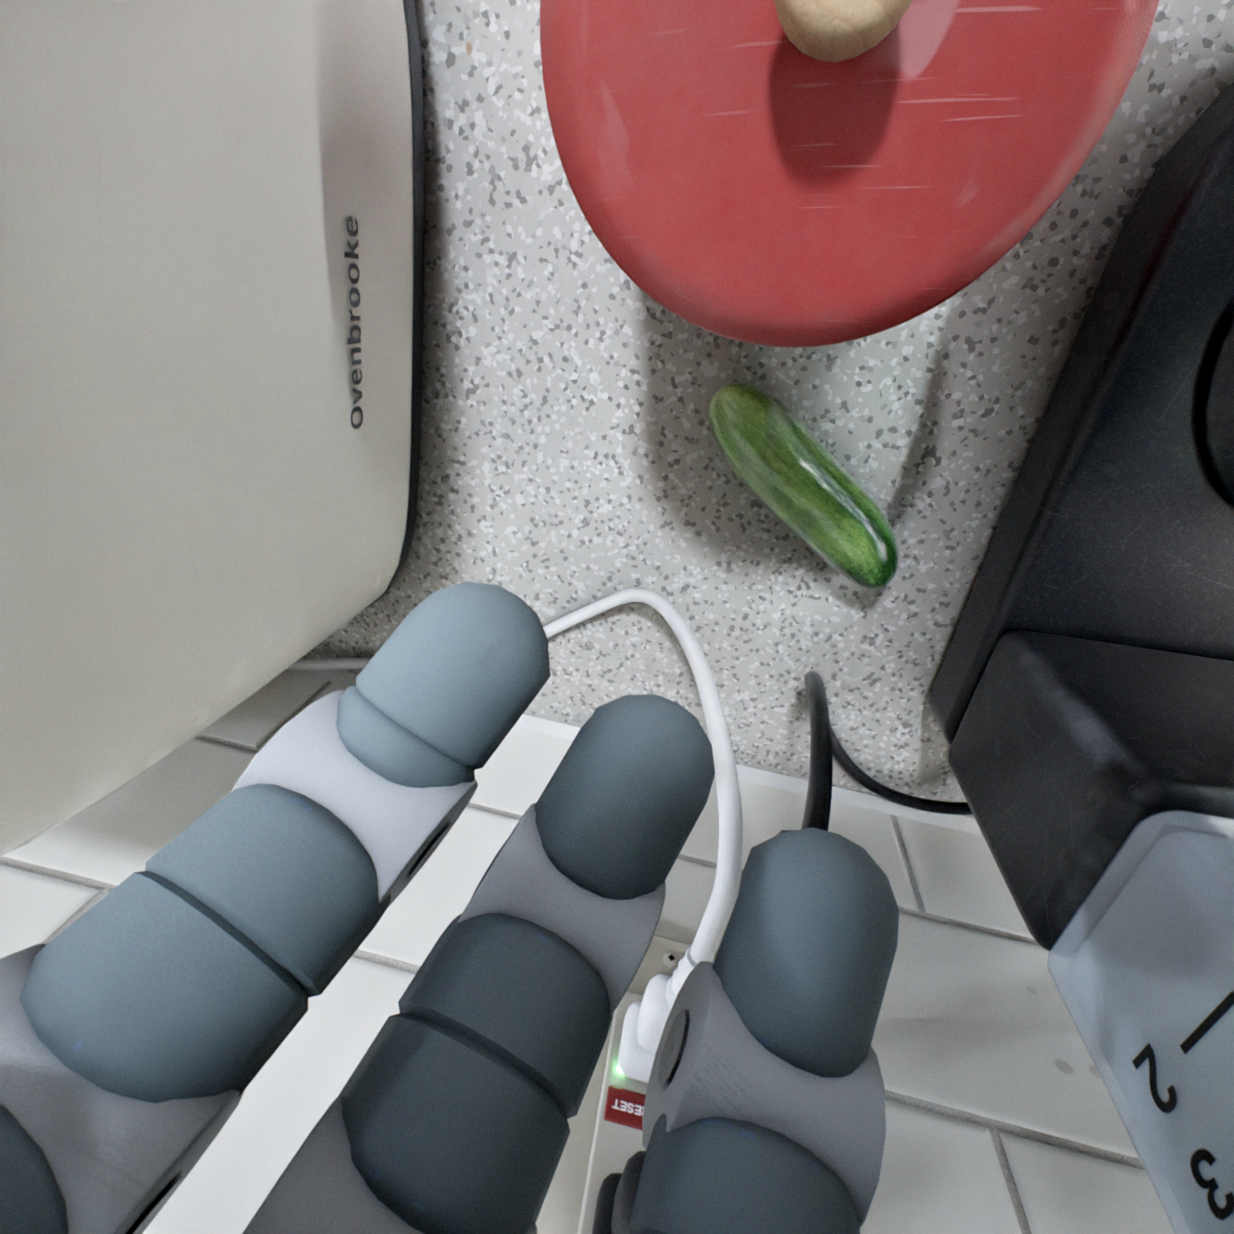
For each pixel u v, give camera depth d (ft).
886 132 0.350
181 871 0.219
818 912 0.272
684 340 0.763
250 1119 0.533
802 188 0.369
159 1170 0.174
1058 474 0.665
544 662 0.304
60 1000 0.186
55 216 0.350
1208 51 0.583
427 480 0.900
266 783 0.255
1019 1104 0.651
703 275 0.405
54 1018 0.184
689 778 0.311
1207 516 0.653
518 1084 0.235
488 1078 0.231
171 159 0.407
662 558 0.897
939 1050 0.686
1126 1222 0.575
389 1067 0.236
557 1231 0.492
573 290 0.757
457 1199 0.209
